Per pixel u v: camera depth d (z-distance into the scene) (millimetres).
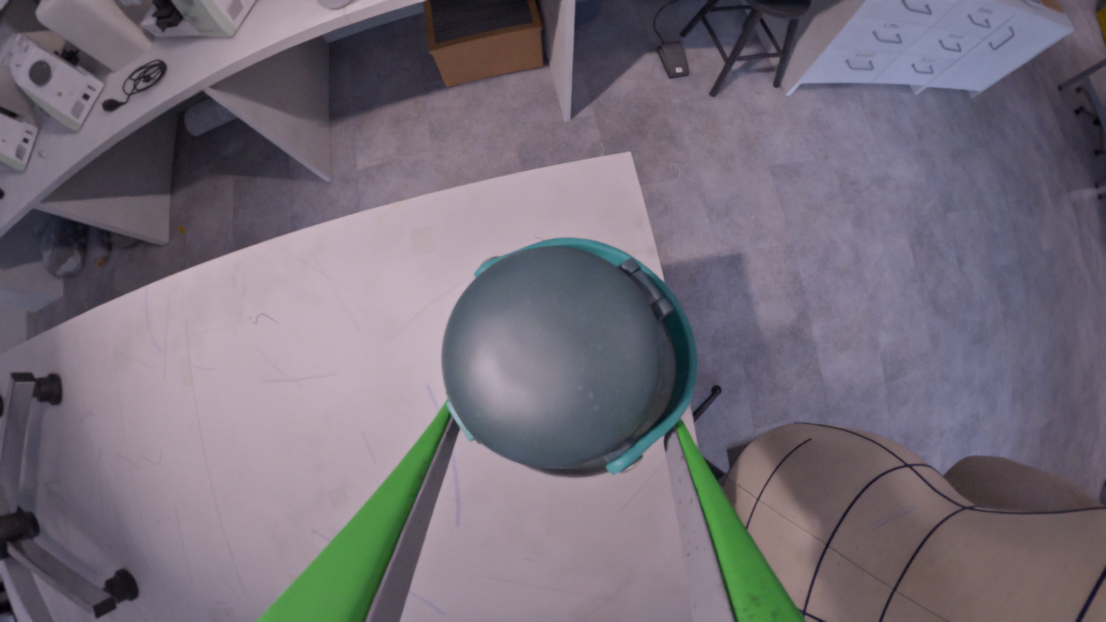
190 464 398
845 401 1328
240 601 380
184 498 394
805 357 1351
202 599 381
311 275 411
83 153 754
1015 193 1362
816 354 1350
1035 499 343
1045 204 1346
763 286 1381
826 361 1346
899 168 1399
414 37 1528
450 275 405
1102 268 1283
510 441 90
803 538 353
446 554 380
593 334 90
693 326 1379
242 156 1515
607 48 1487
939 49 1044
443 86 1497
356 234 413
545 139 1459
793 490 399
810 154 1418
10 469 319
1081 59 1419
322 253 413
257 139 1518
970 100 1417
